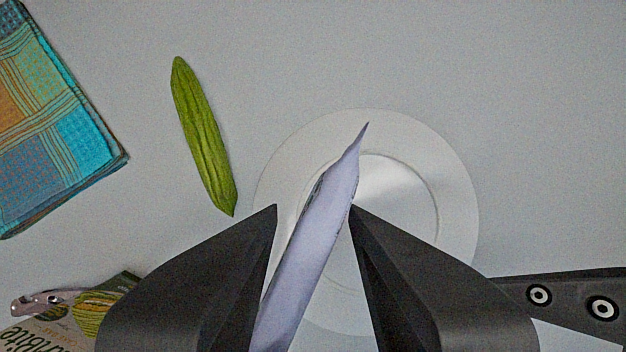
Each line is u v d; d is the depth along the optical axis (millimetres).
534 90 386
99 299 282
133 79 375
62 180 354
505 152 383
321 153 357
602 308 76
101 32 375
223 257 84
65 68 363
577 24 389
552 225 382
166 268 77
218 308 69
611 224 384
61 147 358
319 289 353
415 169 355
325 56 381
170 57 376
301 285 113
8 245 366
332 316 358
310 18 381
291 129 378
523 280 94
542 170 383
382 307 101
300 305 113
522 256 380
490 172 382
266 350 111
